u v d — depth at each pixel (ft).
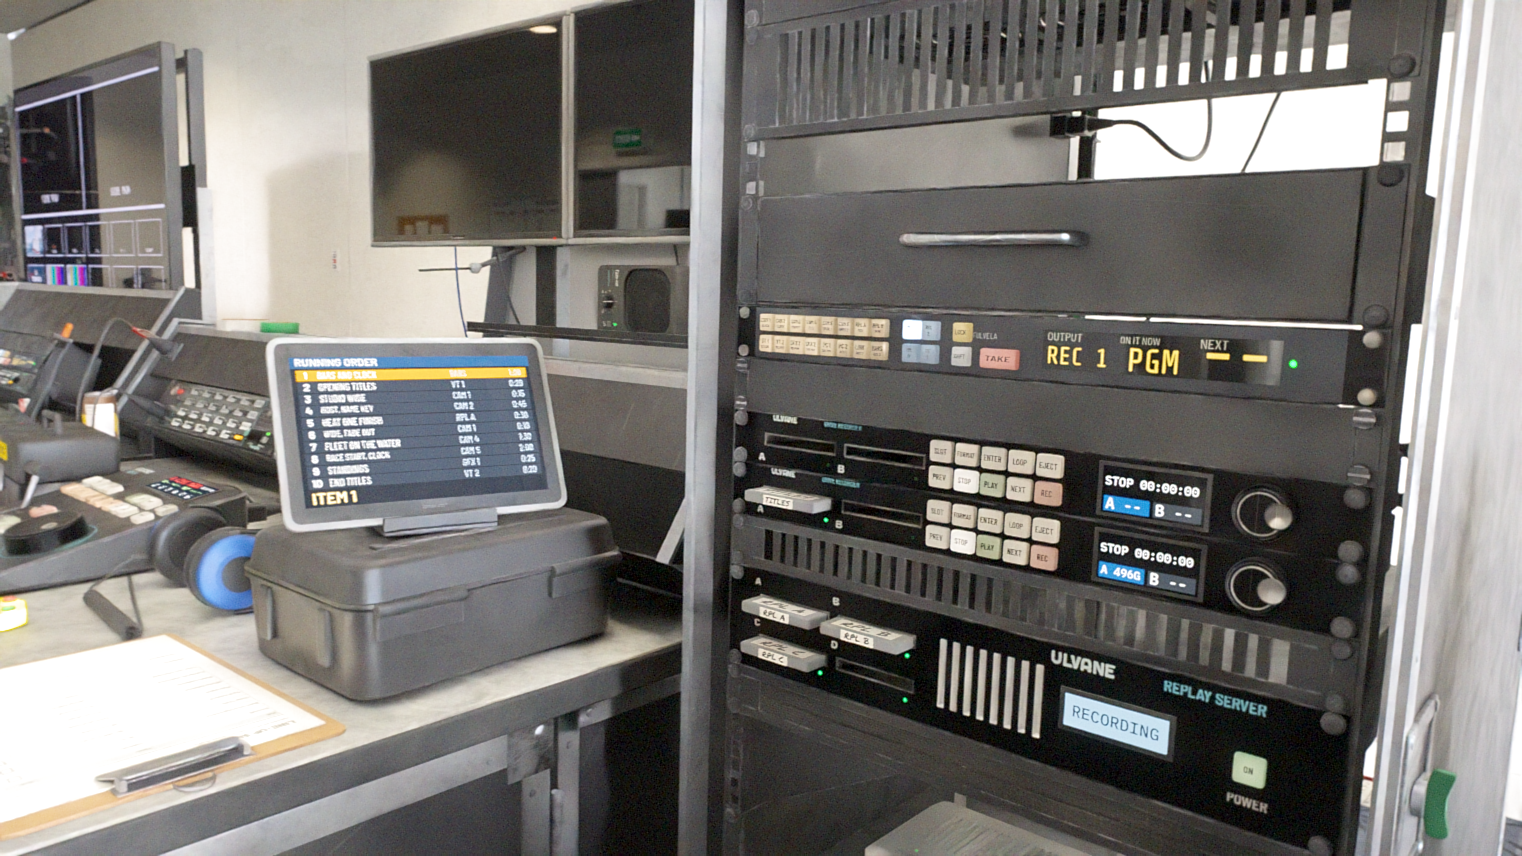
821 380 2.773
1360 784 2.083
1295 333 2.019
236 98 20.012
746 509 2.977
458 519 3.091
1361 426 1.948
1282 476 2.056
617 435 3.782
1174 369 2.171
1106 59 2.218
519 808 3.055
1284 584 2.036
